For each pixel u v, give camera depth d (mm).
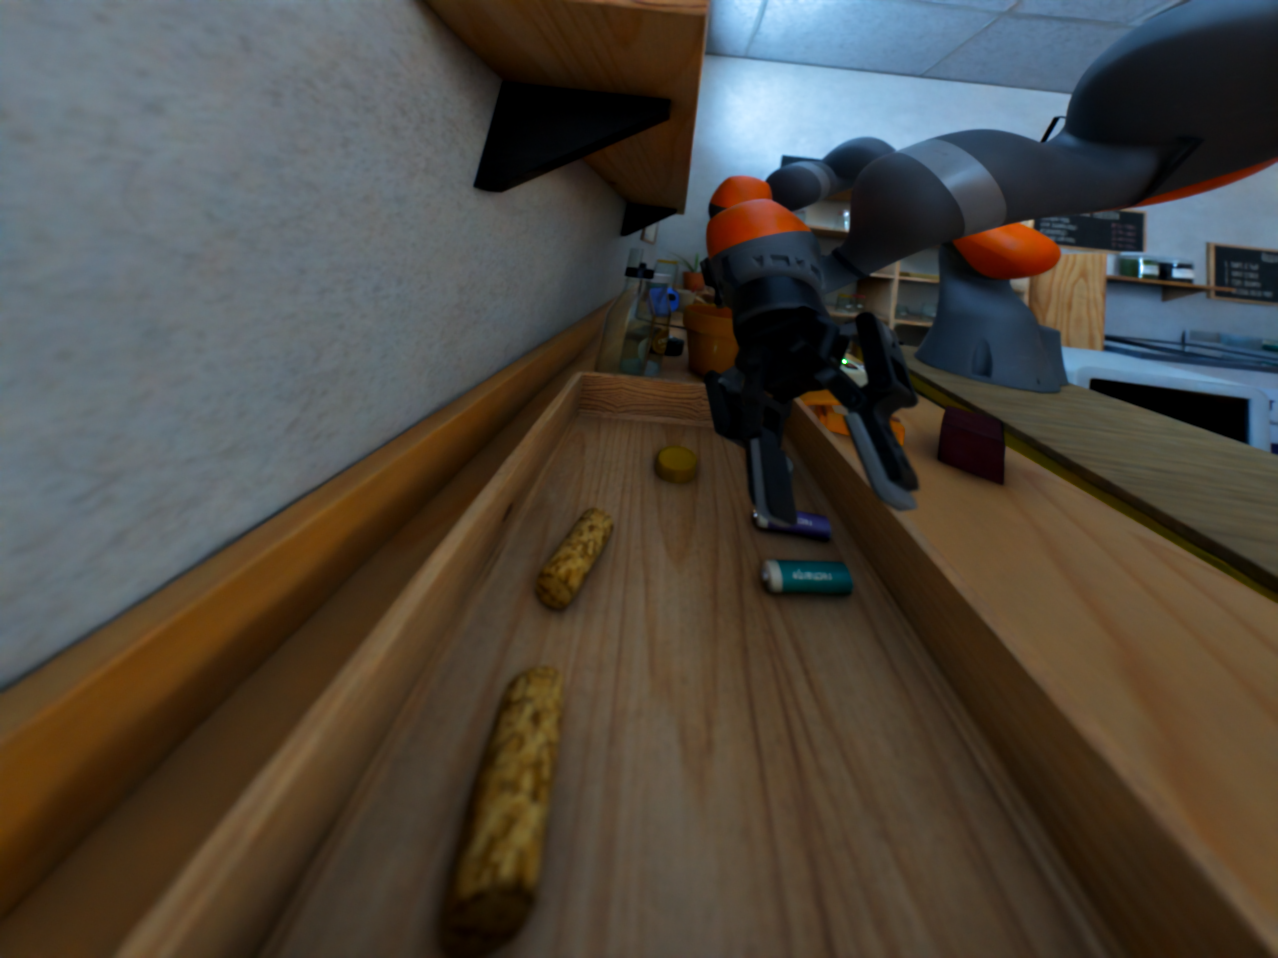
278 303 136
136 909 87
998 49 1985
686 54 192
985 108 2315
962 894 98
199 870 70
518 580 174
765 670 147
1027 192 277
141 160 96
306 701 127
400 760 111
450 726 120
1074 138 321
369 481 172
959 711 139
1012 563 228
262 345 133
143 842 96
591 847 99
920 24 1860
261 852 78
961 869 102
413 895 89
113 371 98
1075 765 108
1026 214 294
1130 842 95
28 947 81
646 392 364
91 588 102
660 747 121
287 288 138
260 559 128
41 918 85
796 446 325
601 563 189
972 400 542
